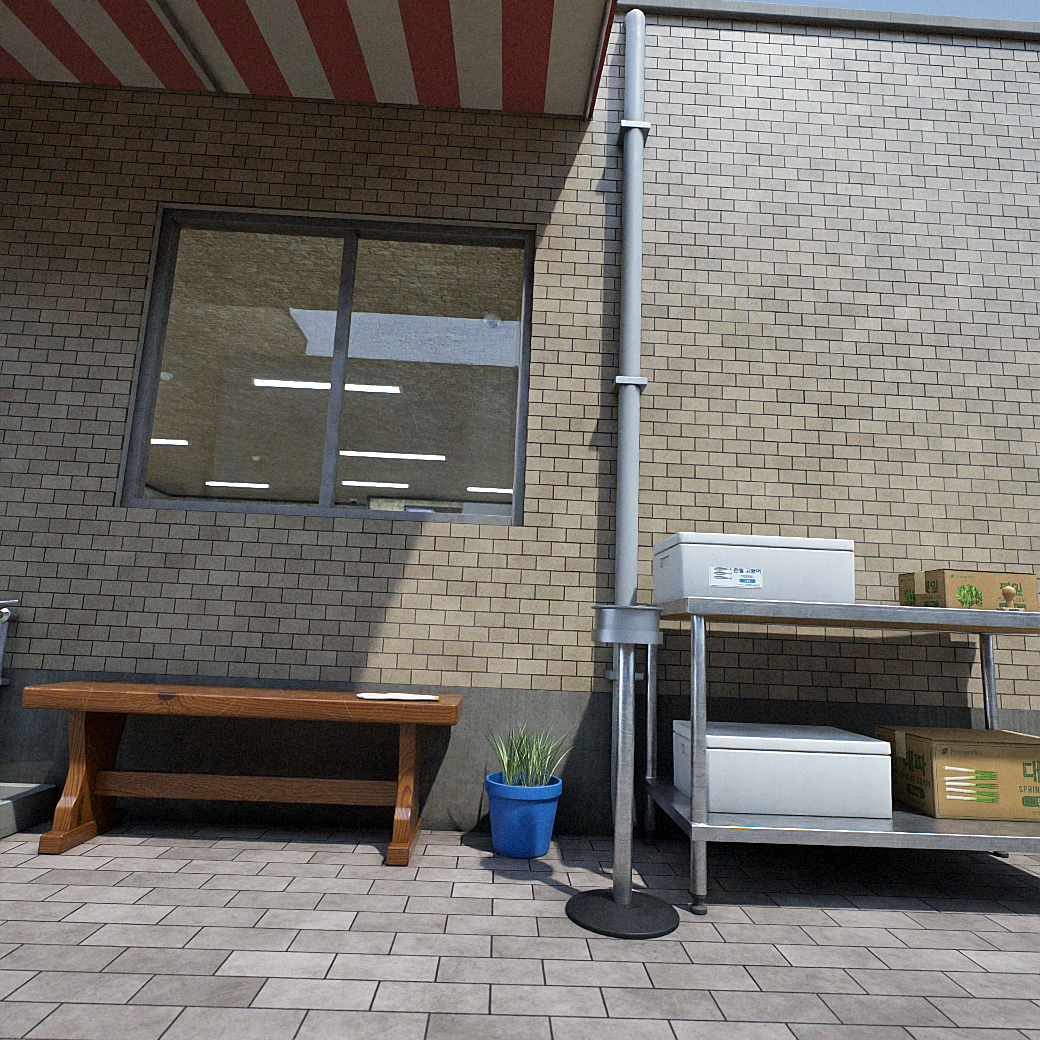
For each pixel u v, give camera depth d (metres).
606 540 2.326
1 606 2.218
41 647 2.201
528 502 2.339
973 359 2.487
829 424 2.425
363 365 5.057
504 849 1.925
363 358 4.926
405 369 5.100
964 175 2.615
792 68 2.667
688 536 1.865
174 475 9.179
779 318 2.487
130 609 2.231
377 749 2.180
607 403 2.409
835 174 2.595
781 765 1.743
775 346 2.468
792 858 2.019
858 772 1.747
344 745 2.178
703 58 2.660
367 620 2.253
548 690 2.236
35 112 2.519
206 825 2.095
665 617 2.141
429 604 2.269
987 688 2.210
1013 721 2.267
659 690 2.248
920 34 2.715
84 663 2.198
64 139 2.505
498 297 3.949
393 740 2.186
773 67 2.665
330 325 4.411
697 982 1.257
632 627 1.585
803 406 2.433
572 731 2.211
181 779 1.945
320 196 2.503
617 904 1.536
